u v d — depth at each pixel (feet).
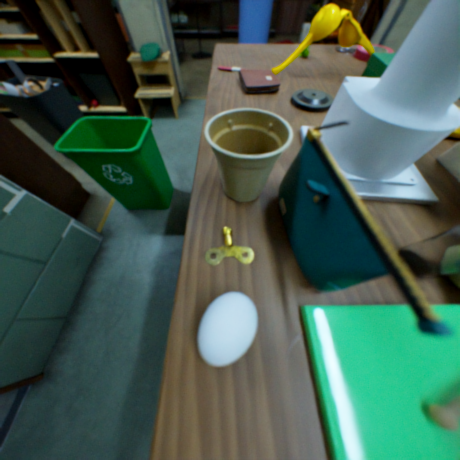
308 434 0.380
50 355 2.391
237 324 0.370
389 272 0.295
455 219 0.692
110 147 3.160
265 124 0.624
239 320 0.375
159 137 5.207
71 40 4.383
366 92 0.662
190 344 0.465
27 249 2.115
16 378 2.009
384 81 0.578
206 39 11.063
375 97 0.609
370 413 0.377
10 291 1.955
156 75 5.748
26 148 2.712
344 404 0.384
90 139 2.853
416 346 0.442
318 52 1.844
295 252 0.572
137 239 3.362
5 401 2.145
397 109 0.565
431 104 0.525
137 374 2.291
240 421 0.390
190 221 0.677
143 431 2.020
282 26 11.550
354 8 6.854
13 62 3.346
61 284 2.545
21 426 2.034
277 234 0.649
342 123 0.371
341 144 0.716
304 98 1.156
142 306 2.730
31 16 3.827
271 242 0.631
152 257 3.167
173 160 4.640
